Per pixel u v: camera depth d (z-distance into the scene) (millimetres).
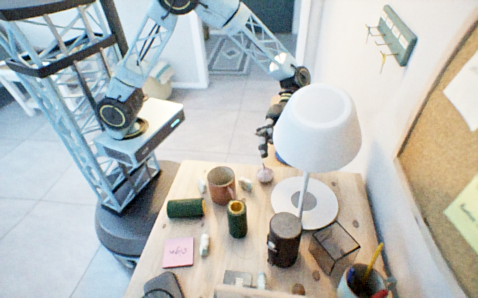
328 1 1967
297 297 383
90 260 1514
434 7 577
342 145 544
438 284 491
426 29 587
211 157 2077
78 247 1579
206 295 631
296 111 549
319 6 2207
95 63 2737
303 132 535
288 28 3855
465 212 413
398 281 620
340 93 552
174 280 637
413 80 611
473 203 402
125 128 1043
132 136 1080
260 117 2428
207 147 2167
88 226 1681
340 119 520
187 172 931
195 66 2743
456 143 440
